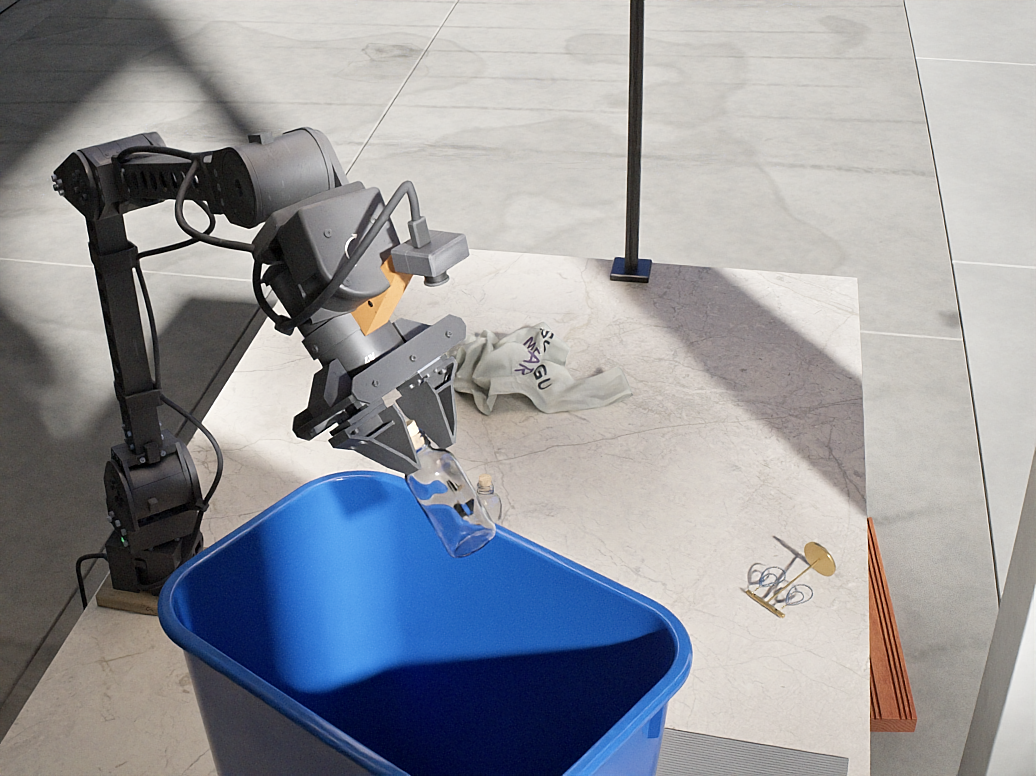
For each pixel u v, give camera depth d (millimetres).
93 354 3609
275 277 1037
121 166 1366
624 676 1149
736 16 5368
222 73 5249
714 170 4226
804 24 5245
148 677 1607
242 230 4137
